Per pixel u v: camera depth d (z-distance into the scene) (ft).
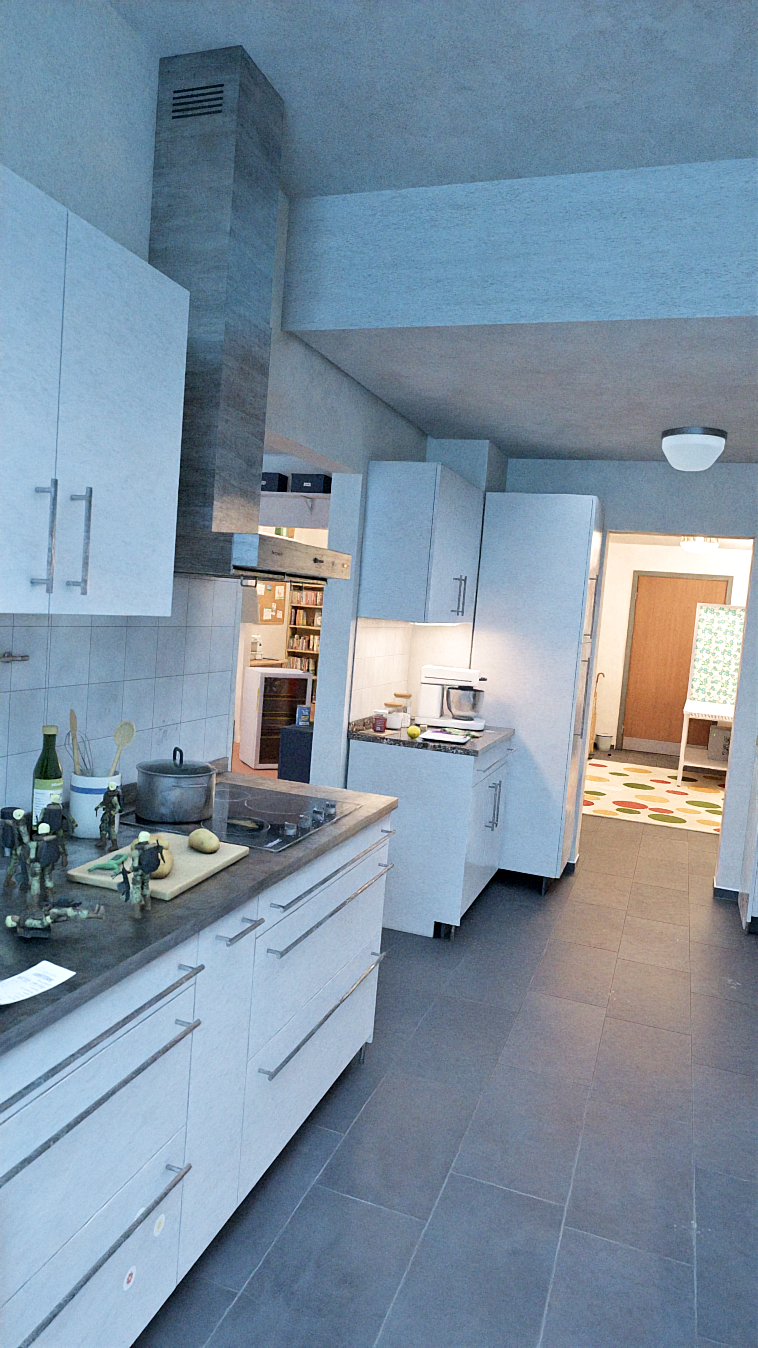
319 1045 7.783
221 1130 6.090
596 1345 5.936
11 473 4.775
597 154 8.396
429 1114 8.487
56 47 6.297
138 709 8.041
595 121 7.843
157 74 7.413
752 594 15.643
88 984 4.357
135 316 5.652
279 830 7.399
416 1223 6.973
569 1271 6.590
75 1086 4.449
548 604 15.103
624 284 8.684
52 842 5.253
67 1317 4.587
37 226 4.770
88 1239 4.696
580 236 8.803
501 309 9.110
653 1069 9.687
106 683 7.551
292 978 7.030
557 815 15.235
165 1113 5.335
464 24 6.684
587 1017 10.827
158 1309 5.502
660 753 33.246
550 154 8.463
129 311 5.590
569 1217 7.184
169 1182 5.469
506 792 15.523
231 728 9.839
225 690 9.552
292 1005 7.088
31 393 4.855
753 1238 7.108
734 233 8.323
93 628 7.309
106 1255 4.639
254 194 7.569
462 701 14.632
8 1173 3.841
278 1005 6.816
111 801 6.496
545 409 12.737
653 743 33.315
